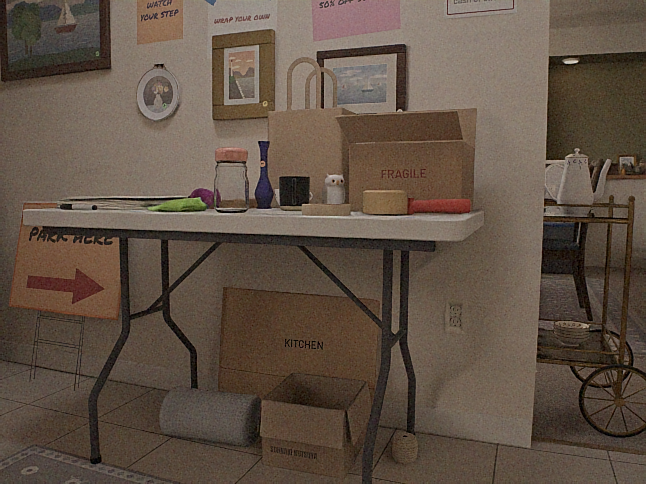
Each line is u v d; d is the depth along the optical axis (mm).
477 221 1385
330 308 1830
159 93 2015
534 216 1596
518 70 1574
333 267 1840
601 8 5037
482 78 1613
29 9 2209
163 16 1993
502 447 1653
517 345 1646
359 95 1735
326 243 1193
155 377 2142
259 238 1251
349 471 1513
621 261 5716
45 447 1607
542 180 1579
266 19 1846
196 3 1939
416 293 1745
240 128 1920
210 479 1461
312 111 1607
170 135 2028
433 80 1665
